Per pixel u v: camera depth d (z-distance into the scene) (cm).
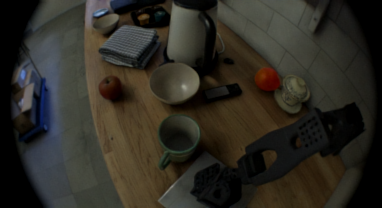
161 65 48.5
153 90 43.2
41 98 124.2
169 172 36.0
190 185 33.1
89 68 51.8
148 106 45.3
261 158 24.4
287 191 33.9
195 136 36.4
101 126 40.5
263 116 46.3
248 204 32.4
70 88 154.7
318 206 30.2
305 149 16.6
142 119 42.9
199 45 44.6
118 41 50.0
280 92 50.9
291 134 18.9
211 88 48.2
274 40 52.3
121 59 49.8
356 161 31.6
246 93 50.4
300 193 33.3
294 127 18.7
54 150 113.3
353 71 28.7
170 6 80.4
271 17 48.6
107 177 111.0
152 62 54.7
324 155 16.0
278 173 19.4
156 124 42.5
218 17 74.0
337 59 32.8
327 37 33.1
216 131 42.7
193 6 36.0
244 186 33.4
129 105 44.9
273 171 20.2
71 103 144.3
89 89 46.8
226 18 69.5
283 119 46.2
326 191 32.6
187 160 36.0
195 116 44.7
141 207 30.5
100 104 44.2
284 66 53.2
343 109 19.6
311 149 15.8
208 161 36.5
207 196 25.7
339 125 18.4
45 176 95.8
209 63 41.9
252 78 54.2
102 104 44.3
